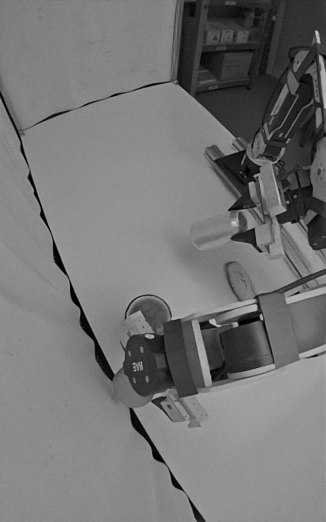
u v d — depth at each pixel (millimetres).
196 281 666
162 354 222
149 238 706
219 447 511
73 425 208
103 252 683
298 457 497
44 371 247
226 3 1280
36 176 775
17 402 157
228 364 226
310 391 566
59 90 819
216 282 668
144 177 787
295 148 1901
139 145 843
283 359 207
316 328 225
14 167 541
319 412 543
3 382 157
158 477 402
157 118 907
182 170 807
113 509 180
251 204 517
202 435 522
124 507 198
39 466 118
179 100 964
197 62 1193
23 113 806
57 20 572
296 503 444
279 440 517
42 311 342
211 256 696
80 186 764
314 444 509
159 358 219
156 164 811
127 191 763
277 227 453
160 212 740
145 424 527
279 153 622
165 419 534
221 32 1564
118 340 599
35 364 234
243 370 209
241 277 655
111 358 581
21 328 234
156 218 732
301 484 466
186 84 1353
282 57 2156
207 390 205
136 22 710
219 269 683
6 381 162
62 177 776
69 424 202
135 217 729
